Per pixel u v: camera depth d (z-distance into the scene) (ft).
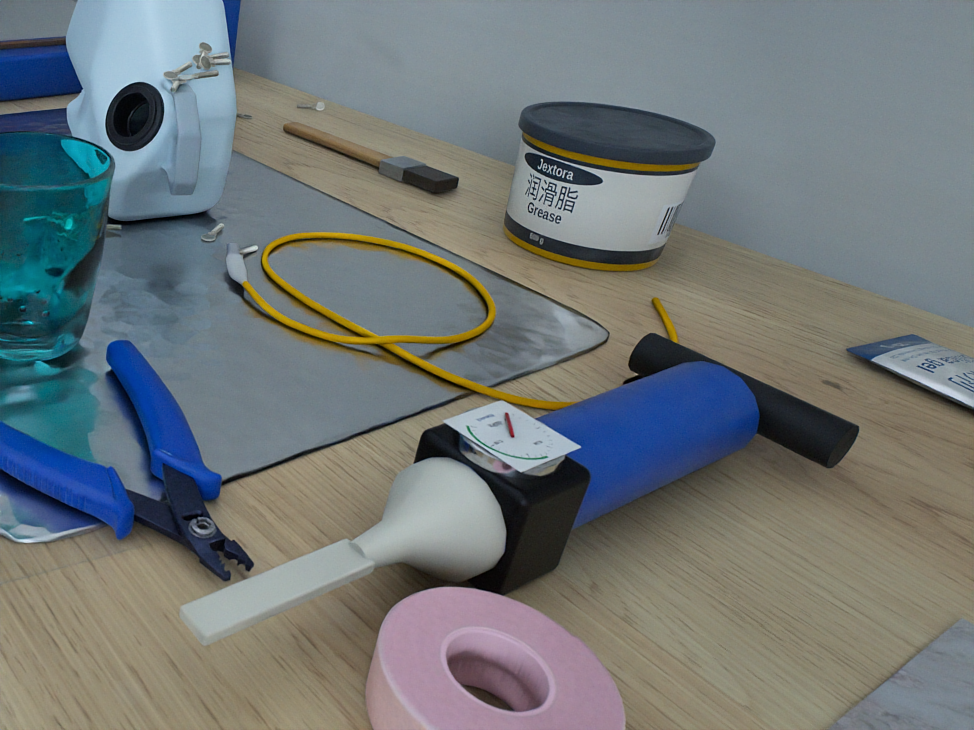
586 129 1.941
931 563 1.167
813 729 0.936
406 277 1.880
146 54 1.986
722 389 1.271
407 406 1.445
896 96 1.897
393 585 1.096
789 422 1.298
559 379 1.543
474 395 1.487
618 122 2.003
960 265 1.861
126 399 1.432
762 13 2.079
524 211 2.023
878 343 1.660
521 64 2.629
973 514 1.260
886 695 0.973
